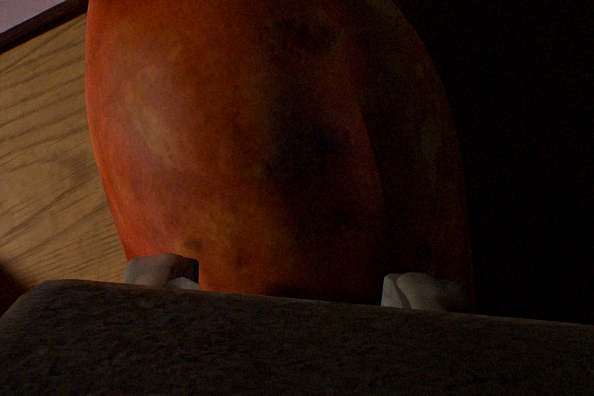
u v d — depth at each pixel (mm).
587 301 185
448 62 210
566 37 196
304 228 145
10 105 289
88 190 265
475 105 205
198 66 148
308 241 145
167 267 133
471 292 162
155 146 153
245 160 144
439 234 151
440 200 151
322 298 146
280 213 145
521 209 195
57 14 280
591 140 190
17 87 289
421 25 215
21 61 289
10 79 291
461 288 124
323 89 147
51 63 282
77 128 271
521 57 200
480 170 202
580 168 190
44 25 286
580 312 185
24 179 280
